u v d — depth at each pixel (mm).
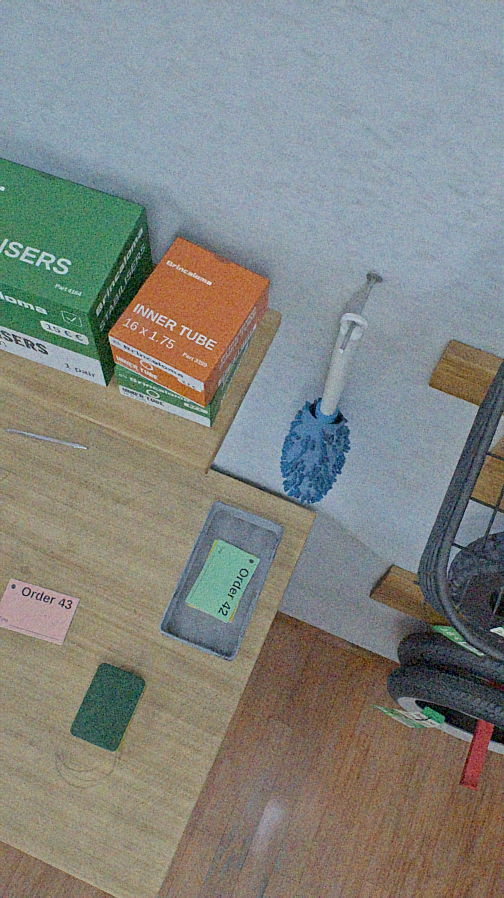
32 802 965
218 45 498
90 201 622
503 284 582
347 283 657
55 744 992
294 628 1911
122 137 611
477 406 741
